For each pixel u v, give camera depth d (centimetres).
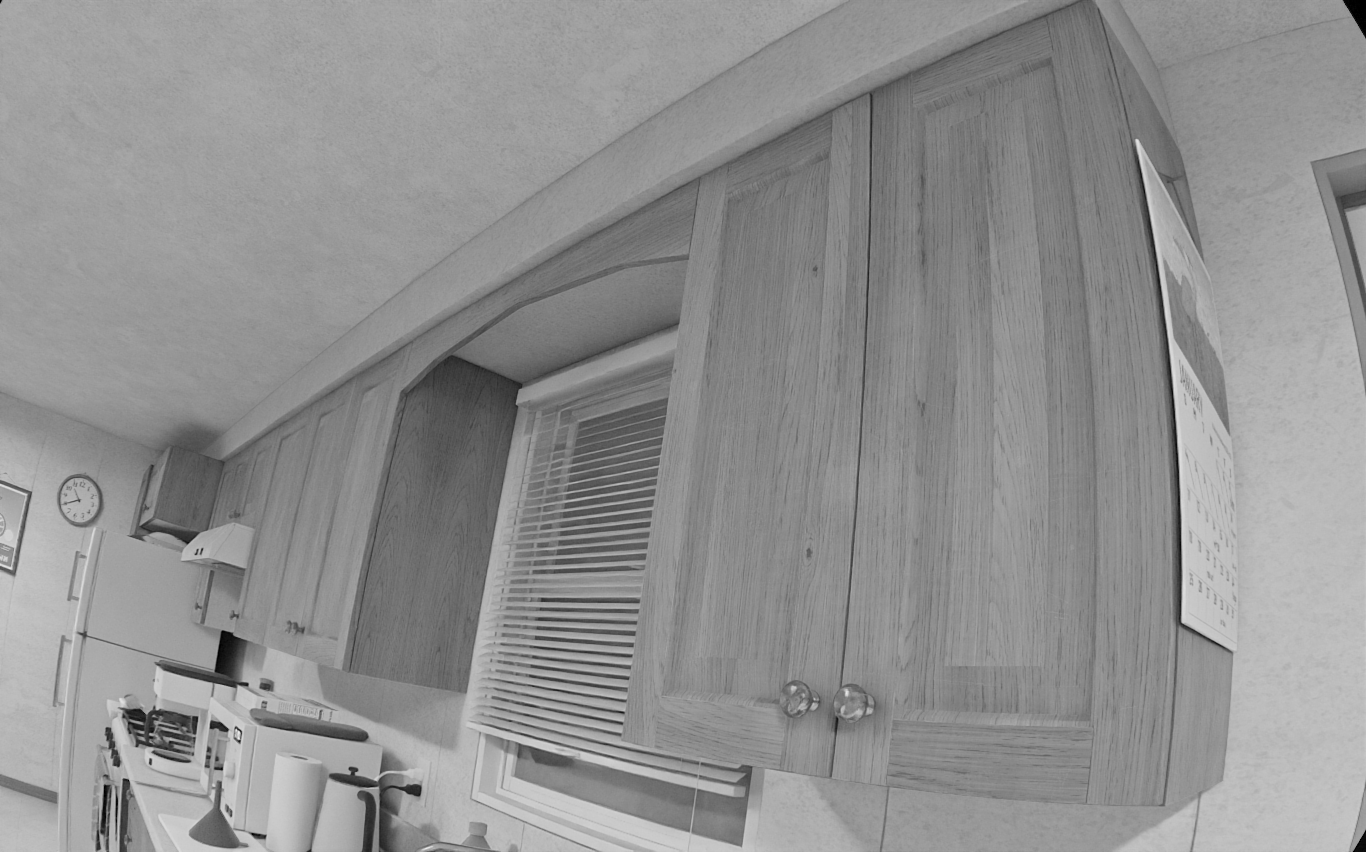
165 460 334.6
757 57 106.7
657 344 151.6
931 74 84.0
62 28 101.0
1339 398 66.3
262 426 281.9
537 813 148.1
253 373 269.2
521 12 104.5
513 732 154.2
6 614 342.5
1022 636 58.9
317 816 170.6
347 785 156.4
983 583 62.9
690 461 95.0
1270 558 68.9
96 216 166.9
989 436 66.7
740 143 104.5
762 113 101.5
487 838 155.4
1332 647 60.1
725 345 97.5
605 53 111.4
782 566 80.3
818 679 72.0
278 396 273.7
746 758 75.1
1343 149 69.0
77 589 378.8
